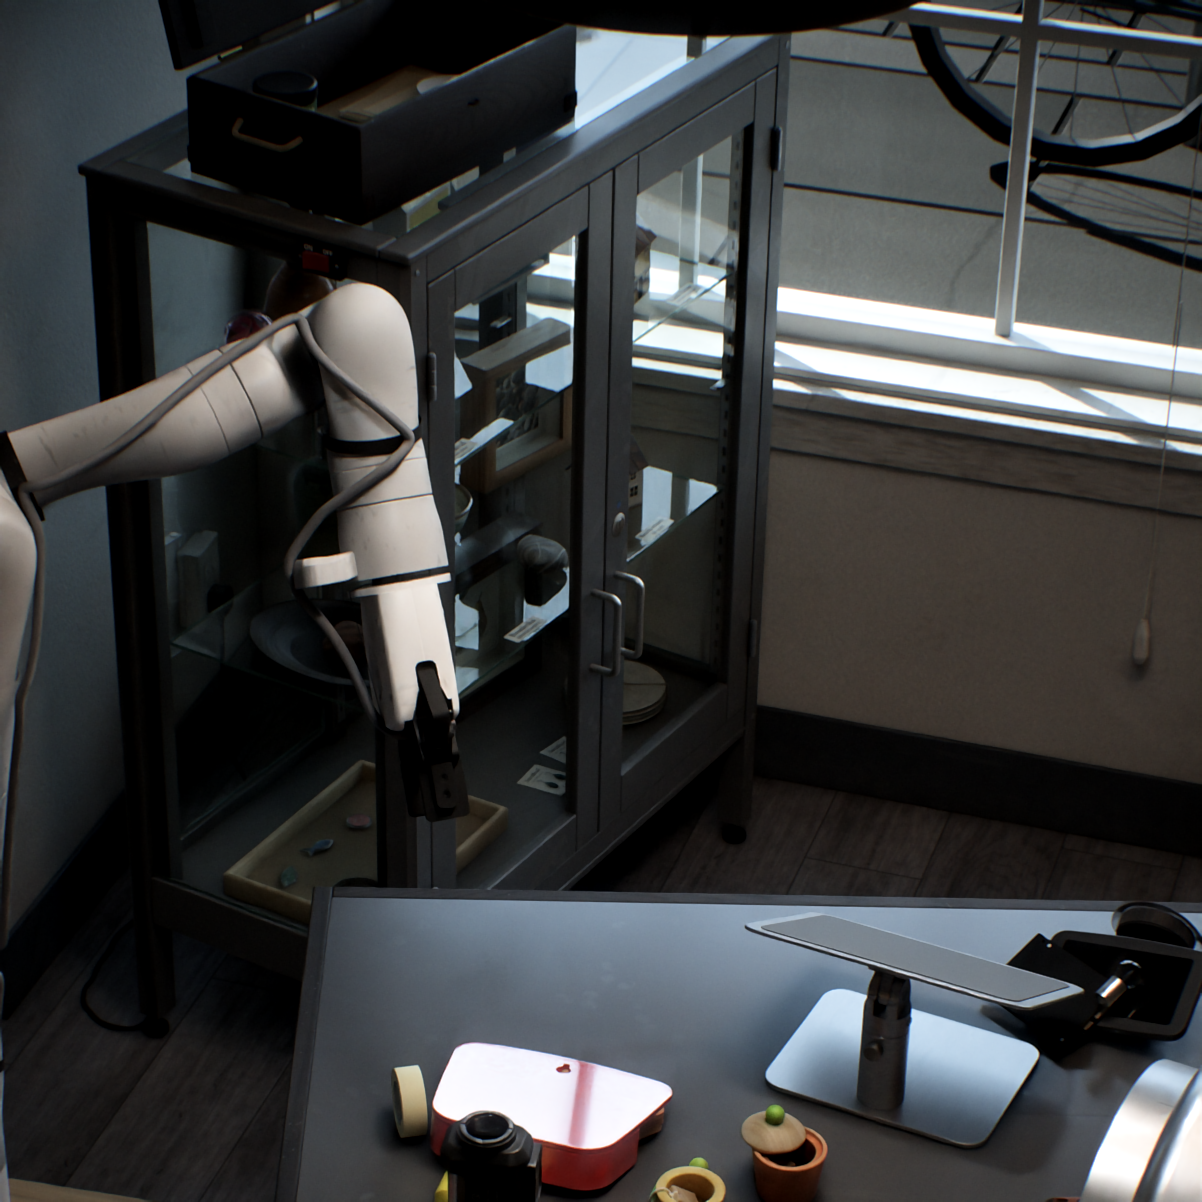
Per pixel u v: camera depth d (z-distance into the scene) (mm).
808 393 4495
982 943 3030
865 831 4747
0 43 3864
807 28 1772
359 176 3563
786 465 4593
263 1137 4185
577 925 3045
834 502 4600
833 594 4673
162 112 4319
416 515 2519
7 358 4029
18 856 4321
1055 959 2947
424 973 2984
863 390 4501
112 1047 4328
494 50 3854
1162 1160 2259
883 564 4625
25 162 3979
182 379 2489
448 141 3664
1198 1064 2891
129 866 4656
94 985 4434
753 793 4821
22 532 2447
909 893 4626
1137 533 4485
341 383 2483
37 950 4417
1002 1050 2895
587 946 3019
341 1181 2753
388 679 2513
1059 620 4587
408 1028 2919
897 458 4521
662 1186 2692
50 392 4158
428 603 2512
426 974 2982
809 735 4795
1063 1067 2886
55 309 4129
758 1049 2901
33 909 4381
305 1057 2884
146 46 4237
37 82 3970
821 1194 2747
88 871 4528
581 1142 2722
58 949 4481
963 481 4524
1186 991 2892
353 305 2482
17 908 4348
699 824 4756
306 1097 2840
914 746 4751
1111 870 4676
